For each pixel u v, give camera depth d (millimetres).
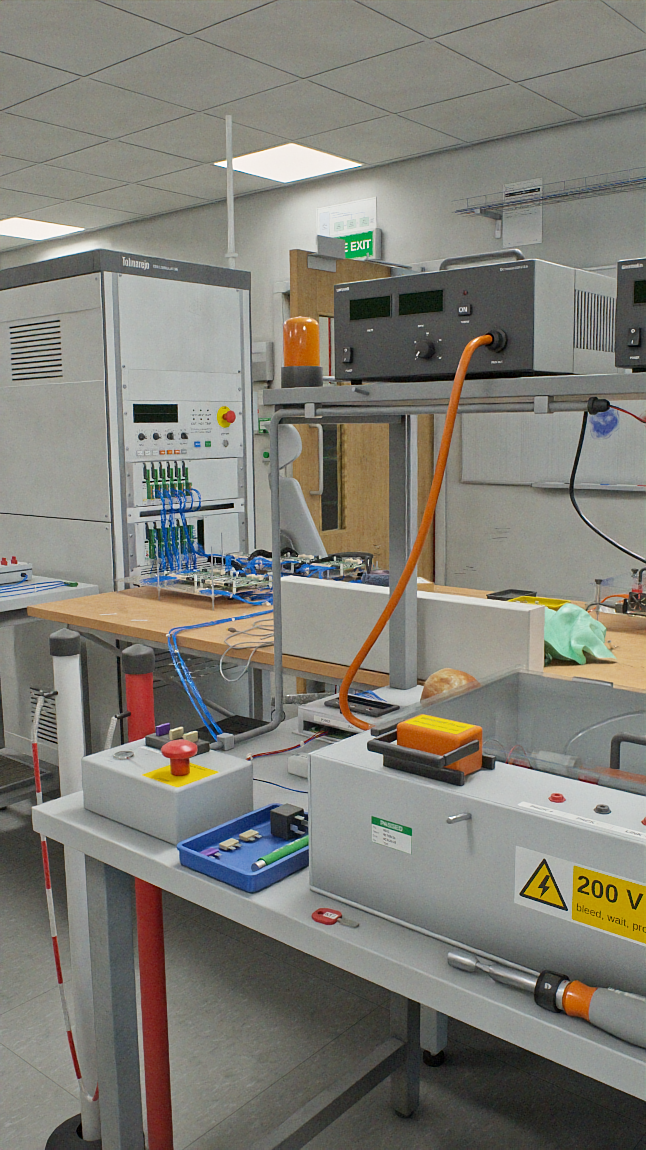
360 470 4681
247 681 3320
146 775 1092
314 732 1431
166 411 2945
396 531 1646
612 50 3549
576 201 4466
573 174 4459
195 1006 2131
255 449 5978
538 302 1133
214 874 978
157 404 2916
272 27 3318
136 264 2816
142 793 1085
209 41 3433
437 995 801
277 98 4051
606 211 4381
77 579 2971
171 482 2983
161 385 2924
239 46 3483
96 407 2809
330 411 1322
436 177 4926
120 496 2849
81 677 2587
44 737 3203
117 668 2902
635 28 3338
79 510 2922
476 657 1655
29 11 3150
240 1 3108
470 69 3738
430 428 5093
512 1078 1877
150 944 1469
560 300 1173
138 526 2906
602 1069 709
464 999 783
